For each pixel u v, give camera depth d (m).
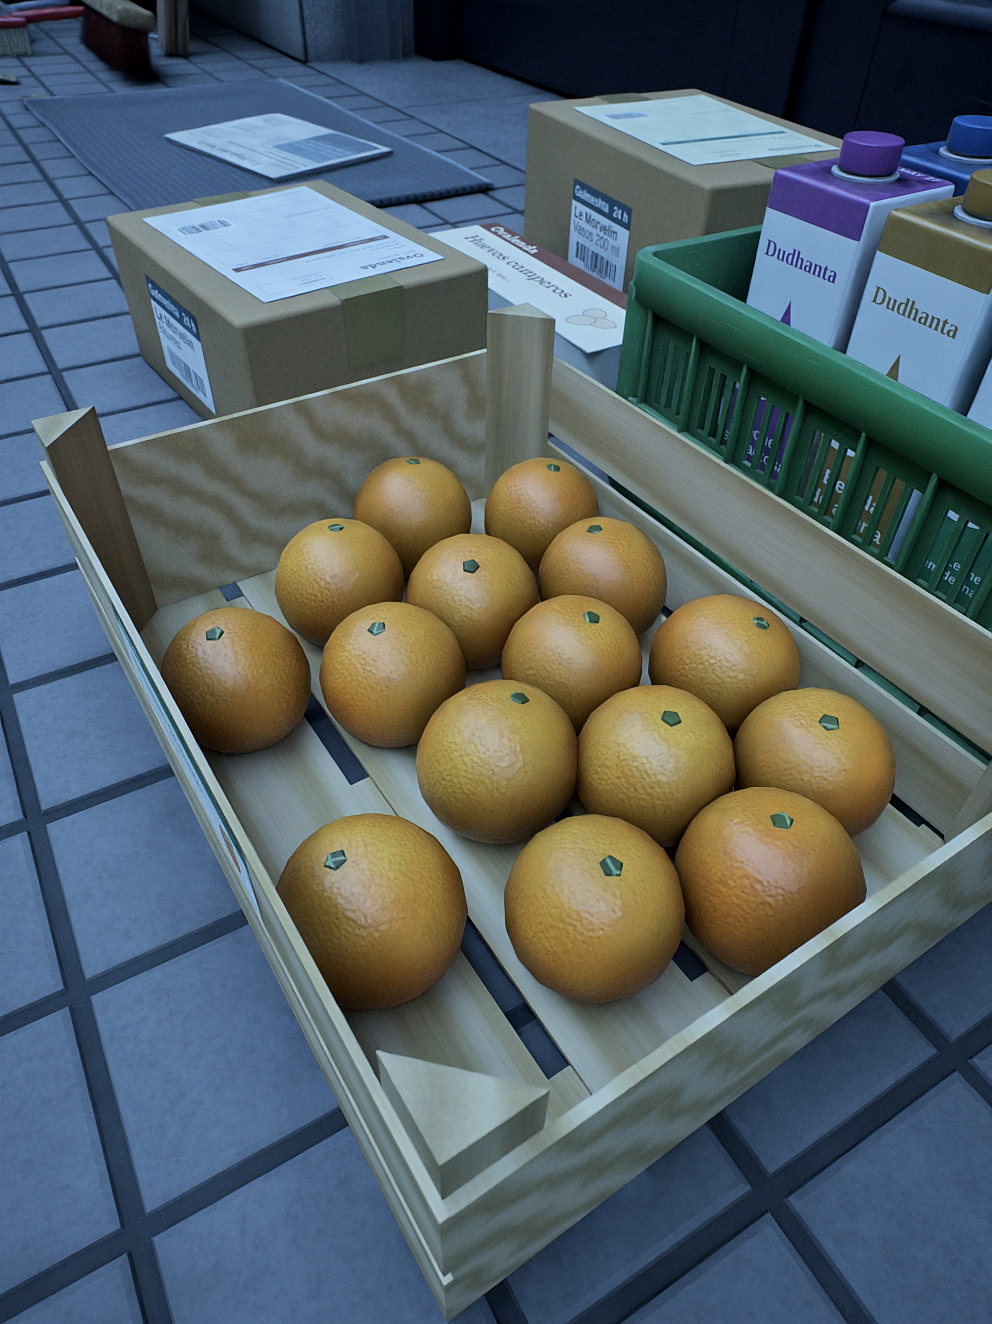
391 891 0.320
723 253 0.563
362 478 0.561
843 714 0.384
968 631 0.372
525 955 0.336
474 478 0.613
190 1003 0.366
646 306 0.536
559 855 0.331
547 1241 0.294
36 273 0.943
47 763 0.455
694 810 0.376
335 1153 0.325
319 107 1.480
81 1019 0.362
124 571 0.493
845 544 0.410
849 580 0.415
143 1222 0.310
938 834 0.435
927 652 0.393
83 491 0.446
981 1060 0.355
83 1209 0.311
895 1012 0.368
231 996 0.368
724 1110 0.339
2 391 0.749
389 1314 0.290
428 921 0.324
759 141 0.769
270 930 0.304
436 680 0.420
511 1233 0.256
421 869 0.330
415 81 1.688
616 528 0.482
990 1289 0.298
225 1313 0.289
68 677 0.502
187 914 0.395
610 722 0.386
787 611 0.518
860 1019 0.366
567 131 0.817
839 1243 0.307
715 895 0.338
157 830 0.428
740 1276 0.299
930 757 0.413
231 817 0.291
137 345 0.820
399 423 0.552
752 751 0.393
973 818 0.394
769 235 0.523
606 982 0.323
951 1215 0.314
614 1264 0.301
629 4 1.389
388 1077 0.212
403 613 0.427
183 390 0.727
